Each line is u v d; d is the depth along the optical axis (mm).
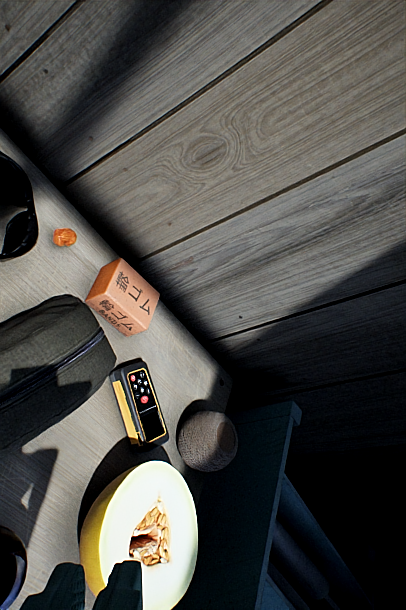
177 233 782
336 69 574
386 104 584
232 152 669
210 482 887
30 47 661
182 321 912
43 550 610
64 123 710
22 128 734
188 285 848
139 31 604
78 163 747
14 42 658
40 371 509
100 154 727
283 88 601
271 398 987
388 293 751
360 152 632
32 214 672
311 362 891
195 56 605
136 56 623
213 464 772
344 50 560
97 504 603
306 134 628
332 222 697
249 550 752
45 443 645
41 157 758
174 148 688
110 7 596
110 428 723
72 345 536
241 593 716
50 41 641
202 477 832
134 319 752
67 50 642
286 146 644
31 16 631
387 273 729
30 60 664
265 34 571
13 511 596
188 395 859
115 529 583
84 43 631
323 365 888
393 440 971
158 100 651
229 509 823
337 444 1027
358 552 1160
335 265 743
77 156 740
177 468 796
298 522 951
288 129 630
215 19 574
